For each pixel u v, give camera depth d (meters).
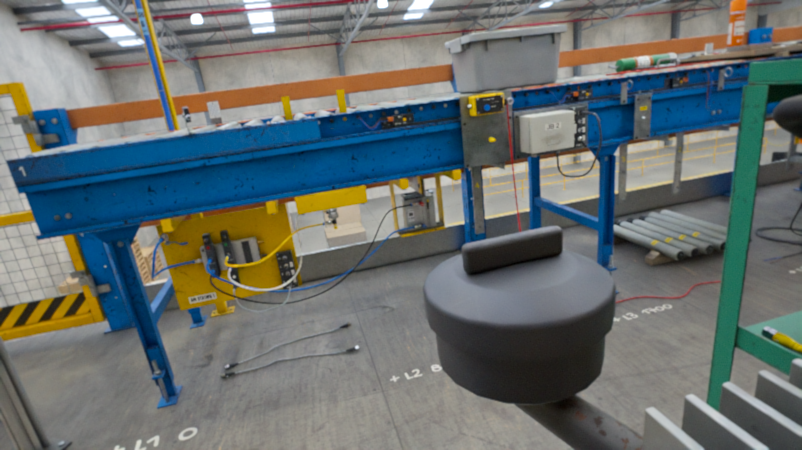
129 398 1.501
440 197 1.731
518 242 0.209
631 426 1.133
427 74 2.109
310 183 1.424
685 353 1.383
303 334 1.779
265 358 1.643
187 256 1.472
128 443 1.290
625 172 1.931
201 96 1.893
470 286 0.199
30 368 1.768
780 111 0.415
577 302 0.183
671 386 1.252
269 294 2.190
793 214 2.373
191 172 1.325
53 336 2.022
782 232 2.167
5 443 1.349
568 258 0.214
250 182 1.376
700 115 1.734
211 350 1.743
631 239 2.161
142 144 1.246
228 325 1.928
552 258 0.216
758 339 0.554
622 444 0.179
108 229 1.280
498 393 0.195
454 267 0.220
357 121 1.408
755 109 0.502
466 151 1.482
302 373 1.526
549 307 0.181
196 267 1.490
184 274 1.486
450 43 1.706
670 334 1.487
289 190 1.413
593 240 2.361
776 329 0.609
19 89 1.665
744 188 0.532
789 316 0.633
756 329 0.614
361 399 1.361
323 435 1.234
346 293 2.097
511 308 0.183
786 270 1.803
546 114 1.445
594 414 0.196
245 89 1.929
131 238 1.334
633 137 1.653
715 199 2.765
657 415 0.159
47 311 1.935
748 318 1.518
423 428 1.215
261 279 1.557
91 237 1.870
